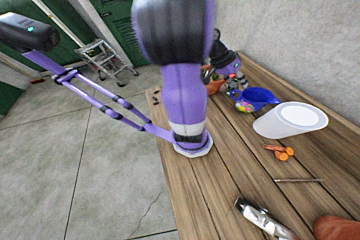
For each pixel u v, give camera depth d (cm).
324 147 35.1
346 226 22.3
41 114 202.2
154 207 97.0
